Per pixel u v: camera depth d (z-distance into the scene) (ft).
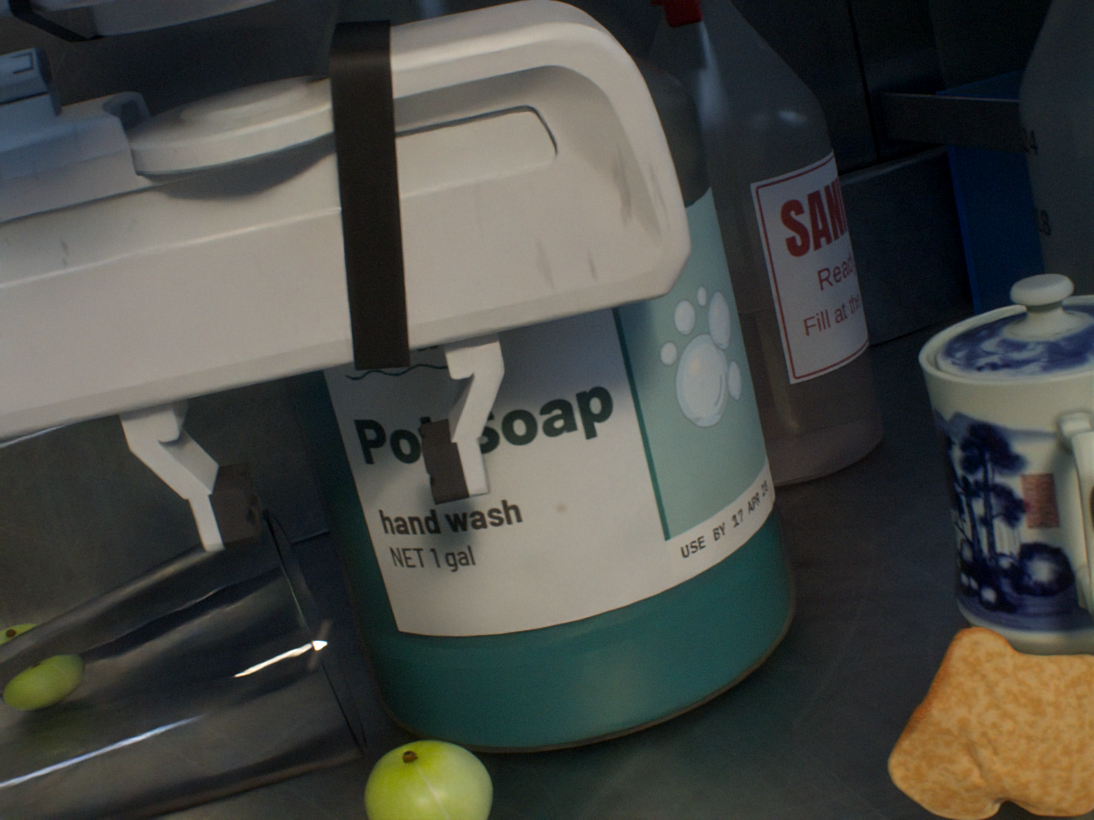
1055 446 1.458
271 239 1.223
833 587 1.834
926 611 1.717
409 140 1.214
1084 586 1.485
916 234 2.660
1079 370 1.444
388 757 1.484
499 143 1.222
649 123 1.204
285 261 1.230
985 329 1.598
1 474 2.258
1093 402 1.436
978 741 1.273
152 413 1.290
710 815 1.438
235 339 1.248
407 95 1.158
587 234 1.245
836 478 2.155
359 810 1.598
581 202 1.236
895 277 2.664
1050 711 1.258
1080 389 1.431
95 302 1.227
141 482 2.327
